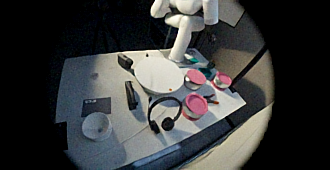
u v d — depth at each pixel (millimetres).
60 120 371
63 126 356
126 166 882
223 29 1221
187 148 1097
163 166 943
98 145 356
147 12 3973
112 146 366
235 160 213
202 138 1201
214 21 484
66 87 471
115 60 667
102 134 332
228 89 718
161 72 603
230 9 692
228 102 635
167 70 625
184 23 571
